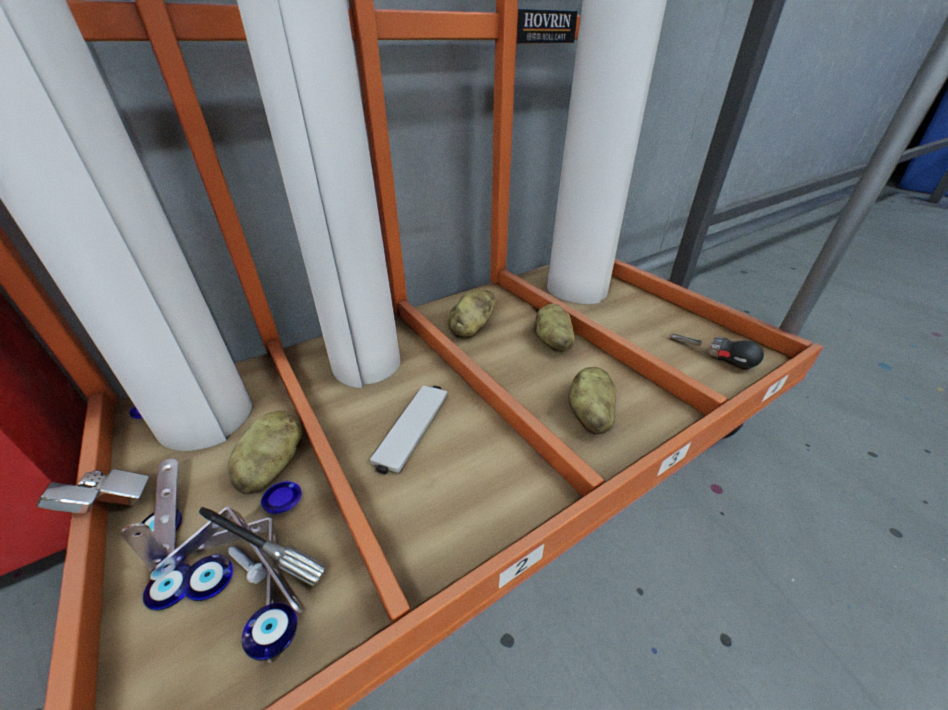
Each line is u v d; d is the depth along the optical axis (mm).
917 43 1515
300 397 526
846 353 894
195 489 452
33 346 538
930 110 1919
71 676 292
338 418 537
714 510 596
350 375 575
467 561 384
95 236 350
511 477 459
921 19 1443
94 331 401
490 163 798
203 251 610
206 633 339
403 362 632
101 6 392
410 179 727
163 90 503
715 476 643
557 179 908
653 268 1247
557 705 421
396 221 649
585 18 558
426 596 360
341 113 406
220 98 535
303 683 287
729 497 613
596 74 572
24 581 529
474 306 669
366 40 509
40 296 463
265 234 644
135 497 423
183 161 546
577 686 434
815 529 570
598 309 752
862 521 579
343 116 408
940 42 432
